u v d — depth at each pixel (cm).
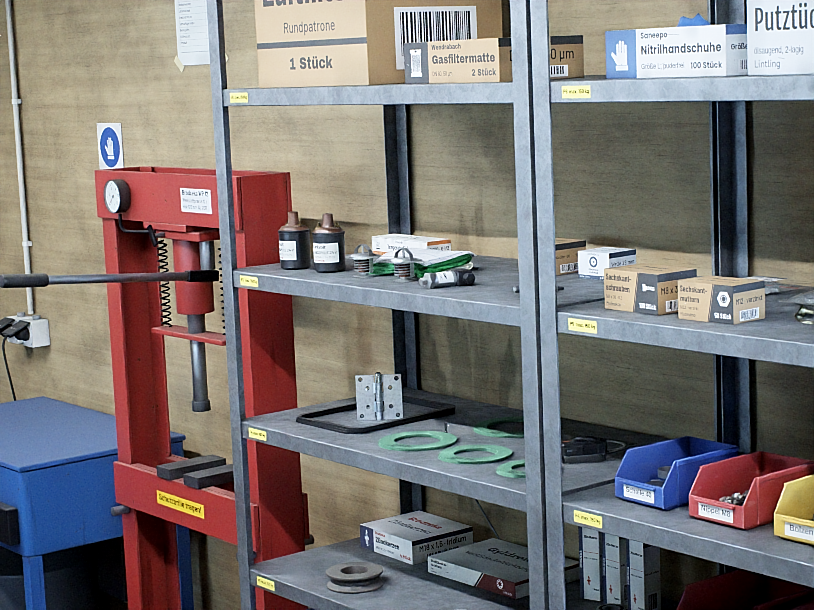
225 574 439.1
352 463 310.3
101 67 457.8
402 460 300.0
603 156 315.4
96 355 479.6
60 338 495.7
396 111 359.2
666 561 315.3
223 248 334.8
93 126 465.1
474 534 358.1
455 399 351.7
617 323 253.2
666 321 249.5
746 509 246.7
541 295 264.9
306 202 391.2
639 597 301.7
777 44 232.3
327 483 398.2
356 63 304.2
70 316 489.1
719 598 284.9
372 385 333.8
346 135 376.2
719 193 288.8
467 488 285.4
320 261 323.9
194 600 453.2
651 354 312.0
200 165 424.8
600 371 322.9
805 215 280.9
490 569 324.9
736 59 242.6
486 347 347.9
